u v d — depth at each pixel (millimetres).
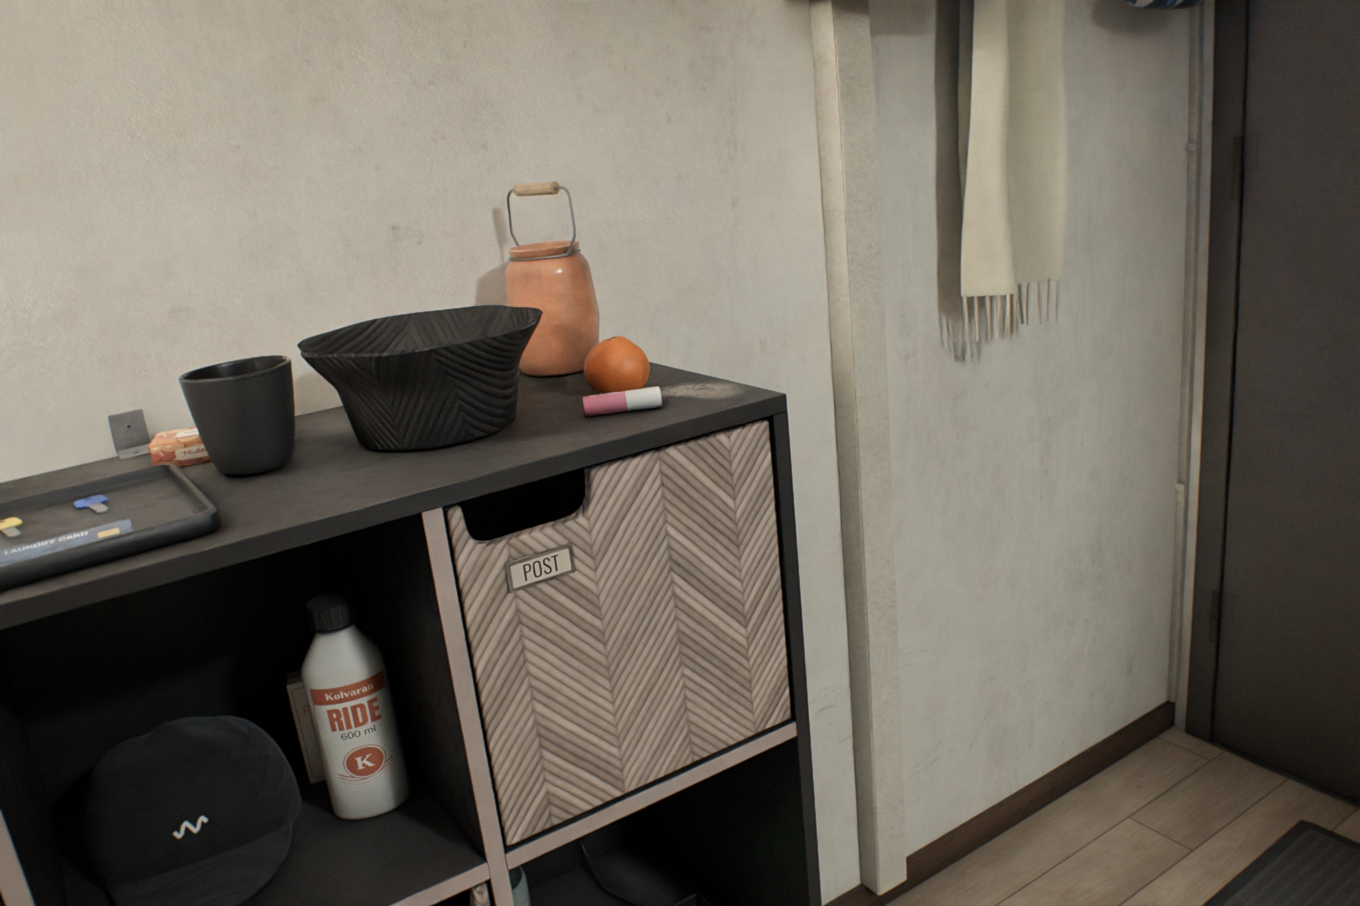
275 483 815
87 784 871
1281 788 1855
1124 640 1936
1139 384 1806
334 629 878
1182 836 1766
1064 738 1892
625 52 1165
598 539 852
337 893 831
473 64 1075
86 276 923
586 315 1070
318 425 985
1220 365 1809
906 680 1624
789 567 967
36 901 678
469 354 825
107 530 723
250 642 1048
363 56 1015
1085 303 1684
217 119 956
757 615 960
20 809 741
